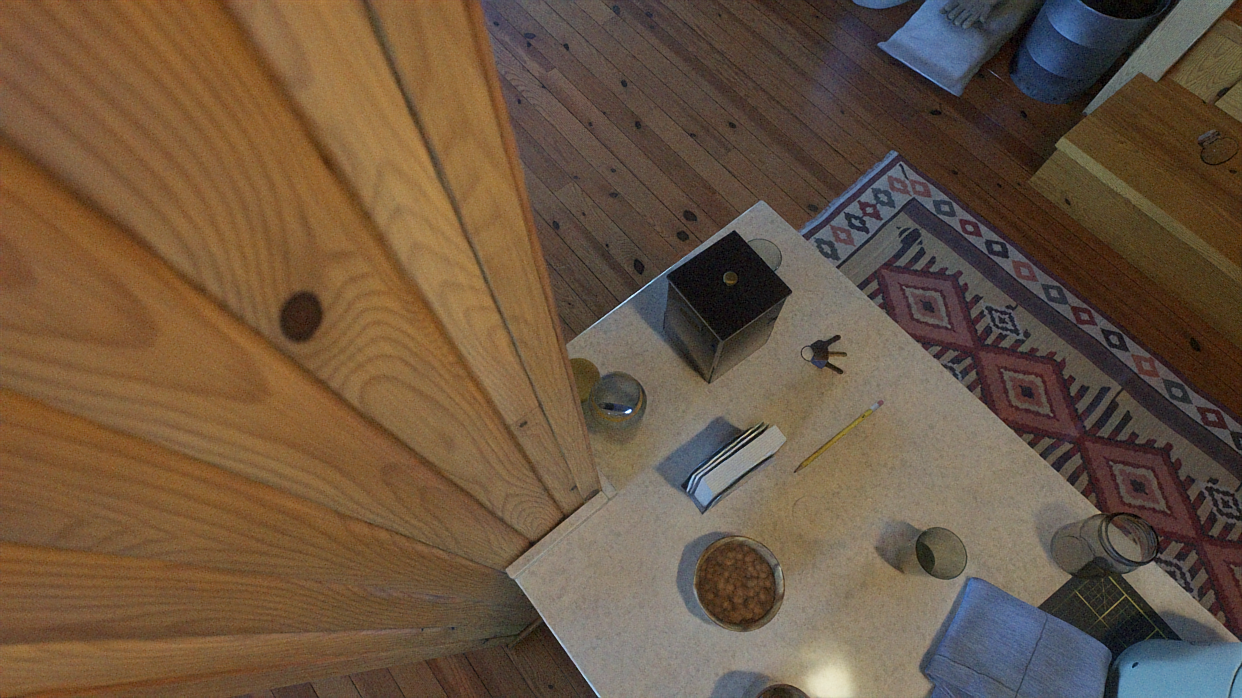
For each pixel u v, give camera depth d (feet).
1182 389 6.232
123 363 0.682
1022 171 7.230
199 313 0.707
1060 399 6.221
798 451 3.109
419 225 0.829
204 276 0.671
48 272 0.558
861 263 6.815
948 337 6.481
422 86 0.651
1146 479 5.922
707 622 2.834
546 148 7.470
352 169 0.695
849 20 8.127
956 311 6.588
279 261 0.720
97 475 0.780
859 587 2.876
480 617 3.485
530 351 1.302
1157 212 6.181
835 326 3.350
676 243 6.965
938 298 6.646
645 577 2.909
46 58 0.446
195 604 1.197
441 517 1.771
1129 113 6.568
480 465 1.665
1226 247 5.972
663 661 2.780
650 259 6.897
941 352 6.425
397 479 1.382
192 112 0.538
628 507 3.026
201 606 1.219
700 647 2.798
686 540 2.965
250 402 0.868
